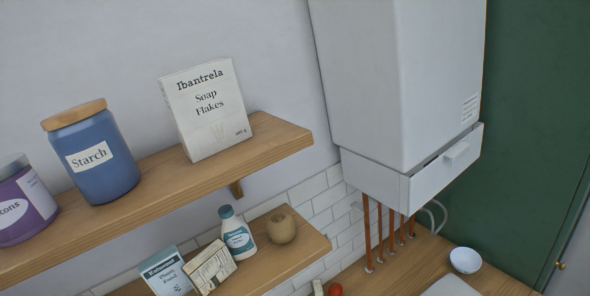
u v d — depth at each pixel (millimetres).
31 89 430
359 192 996
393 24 476
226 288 564
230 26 593
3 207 329
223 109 484
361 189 802
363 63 589
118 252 603
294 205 846
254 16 614
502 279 878
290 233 637
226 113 490
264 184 771
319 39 688
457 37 580
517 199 771
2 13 377
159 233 647
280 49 675
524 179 730
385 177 681
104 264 592
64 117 343
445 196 1038
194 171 449
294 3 655
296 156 801
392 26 480
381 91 577
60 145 355
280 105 724
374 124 641
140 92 537
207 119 472
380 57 539
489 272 917
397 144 598
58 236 348
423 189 655
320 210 914
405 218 1252
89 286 585
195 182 414
